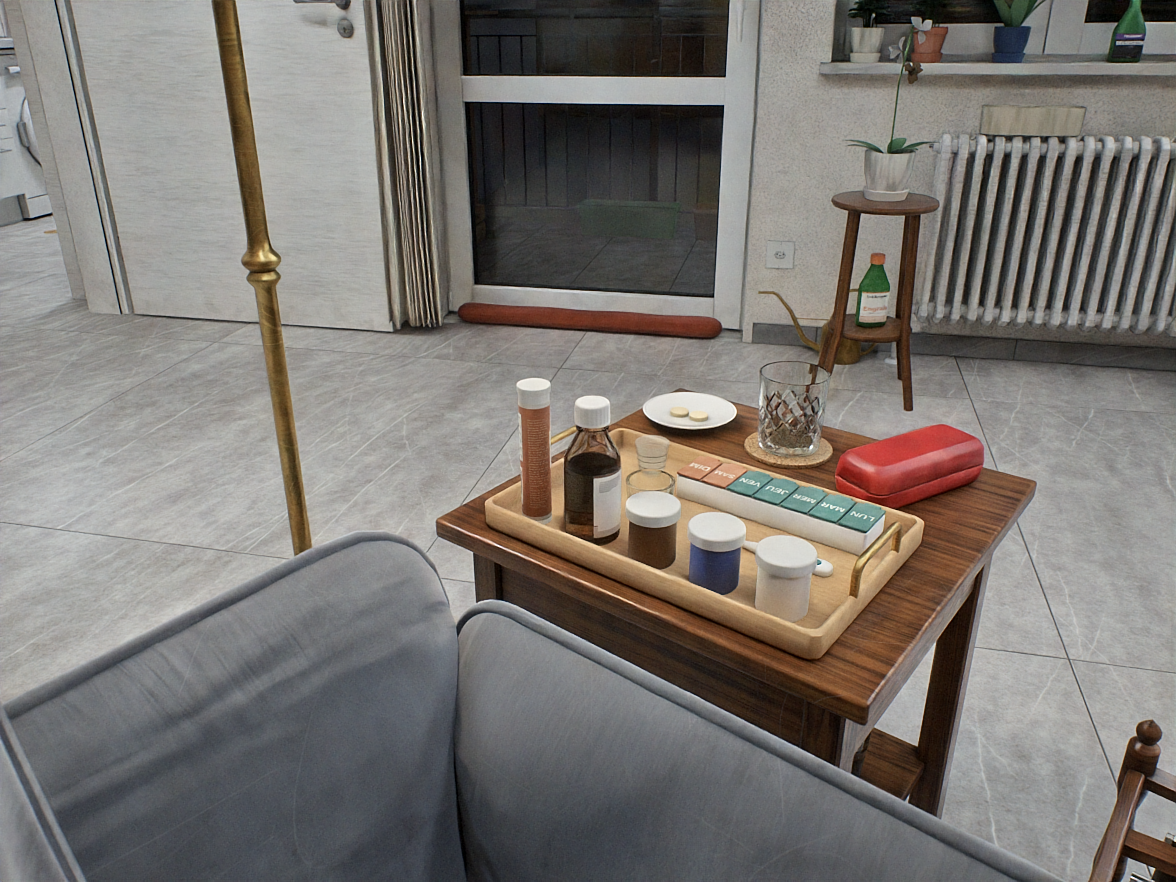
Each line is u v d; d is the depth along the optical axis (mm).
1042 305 2757
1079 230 2735
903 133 2794
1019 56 2623
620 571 842
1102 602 1768
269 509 2123
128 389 2806
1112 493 2161
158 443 2453
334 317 3295
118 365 2997
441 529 959
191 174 3206
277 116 3053
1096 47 2684
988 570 1061
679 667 854
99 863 428
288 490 1079
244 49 2991
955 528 935
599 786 512
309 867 491
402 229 3051
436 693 561
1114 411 2594
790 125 2857
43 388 2819
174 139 3170
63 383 2855
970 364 2942
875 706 715
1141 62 2599
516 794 530
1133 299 2695
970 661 1110
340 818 506
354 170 3065
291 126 3056
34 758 435
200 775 466
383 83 2897
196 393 2772
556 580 873
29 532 2039
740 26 2829
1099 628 1695
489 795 542
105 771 445
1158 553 1924
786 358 3006
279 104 3036
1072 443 2408
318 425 2551
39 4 3094
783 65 2796
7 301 3670
